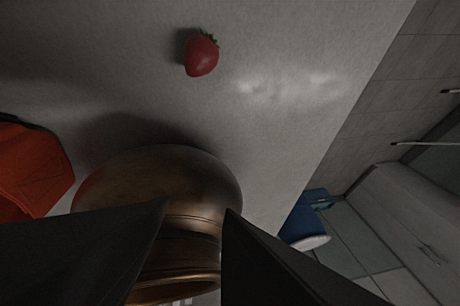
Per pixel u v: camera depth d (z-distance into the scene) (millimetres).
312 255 1776
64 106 113
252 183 225
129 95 115
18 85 100
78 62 97
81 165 152
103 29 89
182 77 113
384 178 1806
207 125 145
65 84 104
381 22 111
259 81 125
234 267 54
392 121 1481
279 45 110
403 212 1654
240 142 166
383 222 1867
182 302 379
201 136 152
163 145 110
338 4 99
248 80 123
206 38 86
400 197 1667
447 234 1348
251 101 136
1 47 87
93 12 84
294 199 286
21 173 101
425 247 1503
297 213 1330
